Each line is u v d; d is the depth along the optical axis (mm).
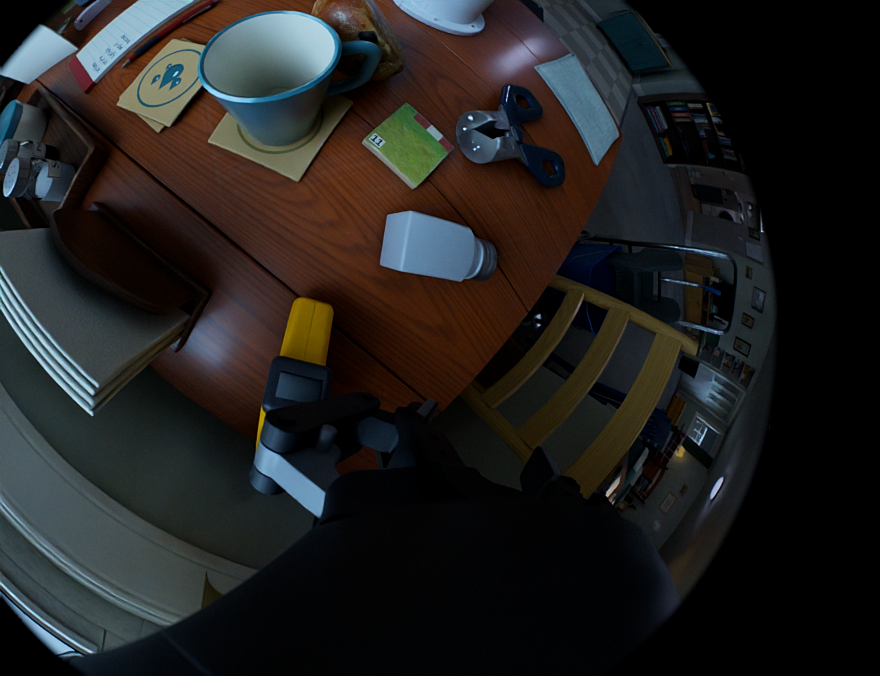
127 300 131
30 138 82
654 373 239
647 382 248
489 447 856
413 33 153
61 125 110
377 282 236
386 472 62
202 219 198
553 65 160
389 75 146
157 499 188
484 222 232
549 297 934
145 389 288
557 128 201
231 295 221
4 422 77
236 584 156
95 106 123
